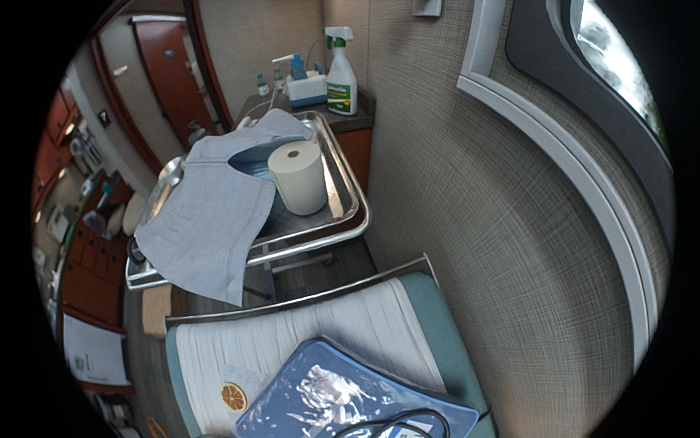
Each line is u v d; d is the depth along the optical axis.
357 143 0.569
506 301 0.197
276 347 0.228
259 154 0.252
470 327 0.292
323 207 0.235
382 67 0.346
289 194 0.189
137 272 0.156
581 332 0.059
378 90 0.412
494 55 0.110
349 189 0.220
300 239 0.938
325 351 0.179
